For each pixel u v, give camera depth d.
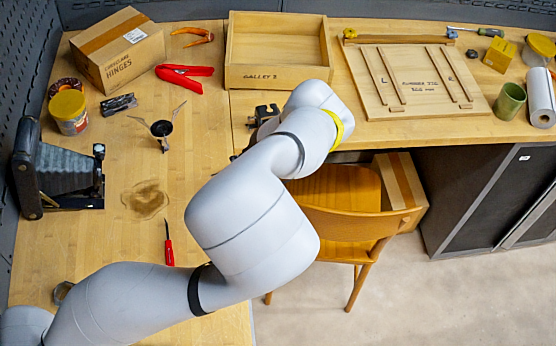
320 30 1.429
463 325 1.936
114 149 1.170
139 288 0.458
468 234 1.884
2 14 0.932
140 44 1.244
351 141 1.241
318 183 1.759
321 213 1.250
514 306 1.996
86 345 0.485
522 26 1.637
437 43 1.491
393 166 2.101
